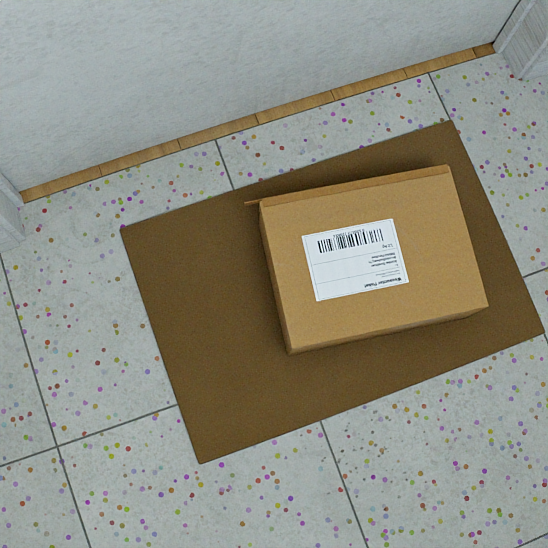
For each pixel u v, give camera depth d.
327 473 1.080
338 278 1.032
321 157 1.190
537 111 1.226
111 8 0.780
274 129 1.198
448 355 1.115
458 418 1.105
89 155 1.119
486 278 1.145
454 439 1.098
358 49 1.097
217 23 0.889
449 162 1.185
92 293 1.126
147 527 1.053
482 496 1.080
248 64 1.022
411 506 1.074
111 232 1.149
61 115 0.967
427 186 1.068
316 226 1.048
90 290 1.127
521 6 1.111
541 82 1.239
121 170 1.173
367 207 1.057
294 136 1.196
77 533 1.046
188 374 1.094
